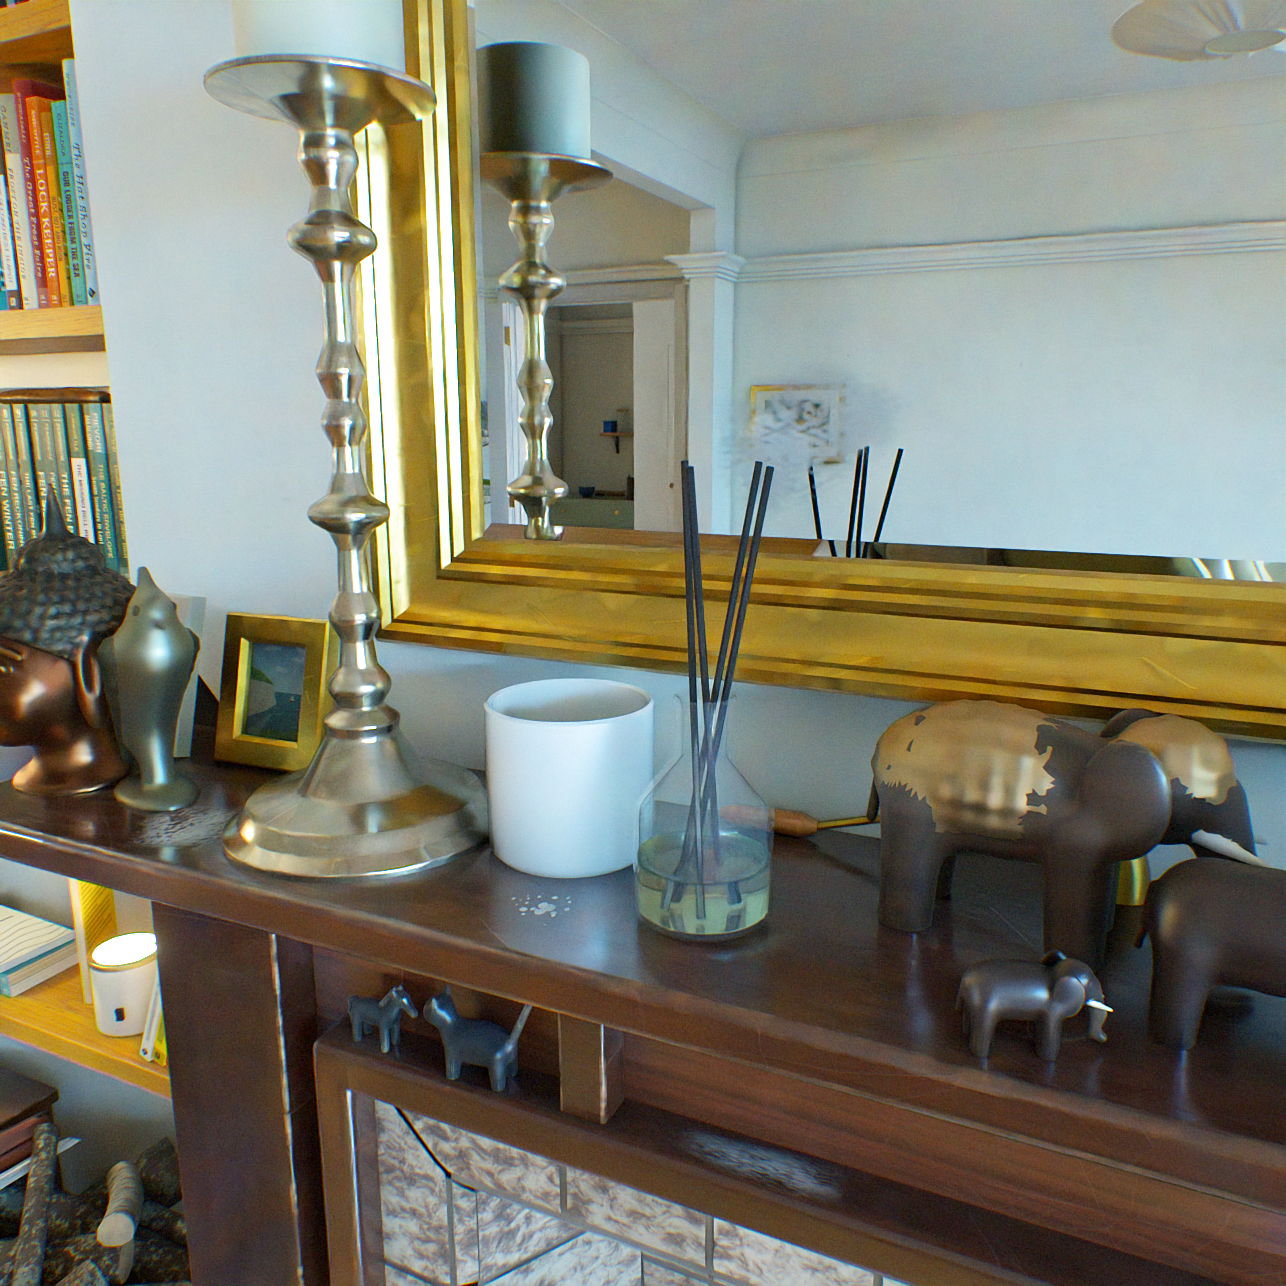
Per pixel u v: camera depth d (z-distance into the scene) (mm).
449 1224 720
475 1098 651
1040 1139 378
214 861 570
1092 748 455
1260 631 479
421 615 681
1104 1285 506
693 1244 630
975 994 393
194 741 780
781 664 575
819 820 619
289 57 483
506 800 548
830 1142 589
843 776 607
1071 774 448
